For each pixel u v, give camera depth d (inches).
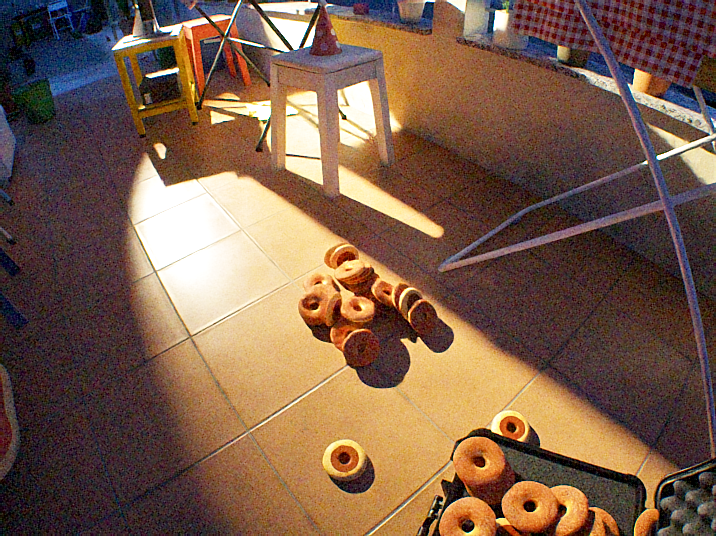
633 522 18.50
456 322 36.68
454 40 50.57
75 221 50.76
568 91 41.54
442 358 33.80
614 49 22.21
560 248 44.16
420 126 64.52
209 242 46.10
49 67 150.97
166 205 52.46
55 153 70.00
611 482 20.57
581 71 38.09
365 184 54.63
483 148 56.31
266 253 44.39
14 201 56.63
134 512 23.71
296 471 26.74
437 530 19.45
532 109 46.68
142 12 60.35
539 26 25.52
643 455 25.70
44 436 27.35
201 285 40.83
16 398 29.77
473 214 49.16
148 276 41.97
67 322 36.89
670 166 35.66
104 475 25.54
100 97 96.63
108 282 41.34
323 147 47.95
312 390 31.78
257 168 58.94
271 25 52.55
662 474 24.30
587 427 28.08
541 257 43.06
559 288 39.46
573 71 38.28
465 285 40.16
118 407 30.04
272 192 53.73
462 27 48.41
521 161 52.00
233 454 27.59
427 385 31.90
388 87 65.86
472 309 37.78
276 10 77.48
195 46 78.05
